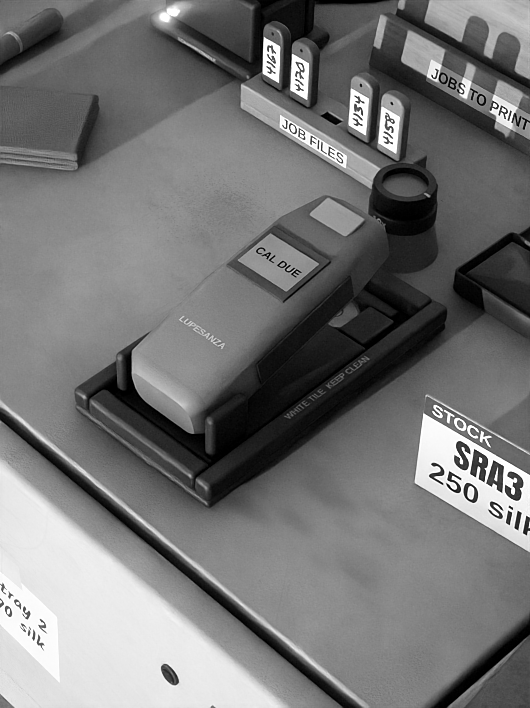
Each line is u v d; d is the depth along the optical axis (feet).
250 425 3.024
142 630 2.889
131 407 3.054
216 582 2.829
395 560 2.870
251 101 3.743
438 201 3.567
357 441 3.066
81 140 3.615
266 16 3.785
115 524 2.911
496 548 2.895
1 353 3.205
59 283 3.352
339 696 2.691
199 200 3.549
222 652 2.727
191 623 2.766
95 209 3.519
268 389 3.090
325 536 2.904
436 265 3.420
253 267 3.022
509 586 2.837
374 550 2.885
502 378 3.192
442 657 2.729
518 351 3.246
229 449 2.983
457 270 3.330
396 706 2.660
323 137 3.620
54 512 2.933
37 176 3.593
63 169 3.608
